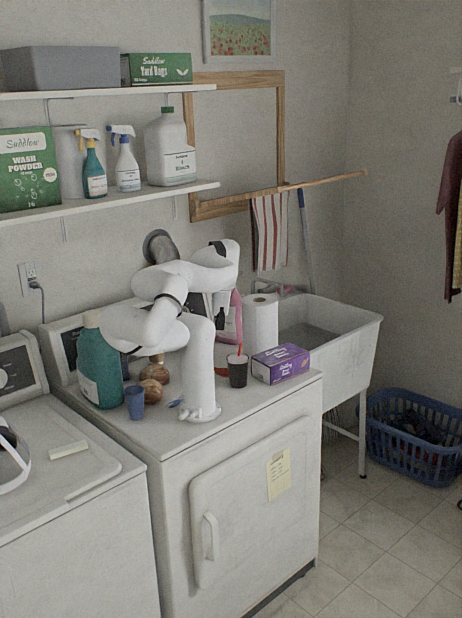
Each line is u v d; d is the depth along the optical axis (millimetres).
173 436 1662
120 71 1953
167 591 1774
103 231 2204
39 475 1486
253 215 2356
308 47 2680
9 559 1335
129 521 1558
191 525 1717
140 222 2305
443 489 2766
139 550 1610
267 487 1895
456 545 2436
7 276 1998
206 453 1696
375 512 2637
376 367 3287
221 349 2189
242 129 2538
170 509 1653
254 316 1974
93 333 1775
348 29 2829
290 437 1906
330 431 3097
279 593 2191
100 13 1986
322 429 3115
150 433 1680
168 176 2082
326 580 2291
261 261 2427
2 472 1504
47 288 2108
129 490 1530
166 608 1814
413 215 2859
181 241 2466
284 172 2753
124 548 1570
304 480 2032
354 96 2923
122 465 1544
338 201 3110
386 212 2967
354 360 2485
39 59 1645
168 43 2189
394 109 2782
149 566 1653
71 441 1624
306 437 1971
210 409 1739
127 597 1625
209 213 2507
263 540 1950
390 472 2898
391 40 2700
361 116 2925
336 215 3129
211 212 2513
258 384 1927
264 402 1820
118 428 1720
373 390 3349
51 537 1399
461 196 2127
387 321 3145
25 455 1570
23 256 2018
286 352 1980
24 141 1743
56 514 1362
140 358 2141
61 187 1953
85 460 1539
